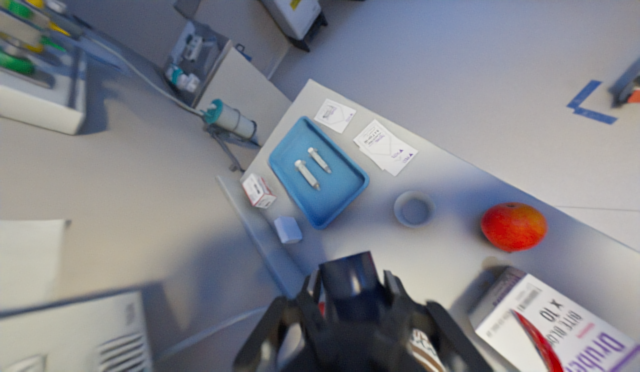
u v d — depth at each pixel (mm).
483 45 1203
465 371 96
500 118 1085
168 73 1239
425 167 417
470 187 370
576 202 881
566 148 932
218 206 545
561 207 901
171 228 384
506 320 264
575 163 907
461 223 365
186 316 278
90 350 173
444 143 1200
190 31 1330
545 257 304
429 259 379
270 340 124
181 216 426
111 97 660
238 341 295
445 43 1322
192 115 1092
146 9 1401
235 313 328
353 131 525
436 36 1364
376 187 461
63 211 286
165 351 214
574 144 921
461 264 353
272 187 635
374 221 447
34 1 426
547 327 245
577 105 942
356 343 112
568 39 1009
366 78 1585
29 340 158
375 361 93
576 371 227
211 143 922
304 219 546
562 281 290
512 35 1137
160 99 965
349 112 541
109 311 202
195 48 1154
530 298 257
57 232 260
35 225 251
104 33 1327
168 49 1596
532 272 307
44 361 155
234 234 492
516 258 319
